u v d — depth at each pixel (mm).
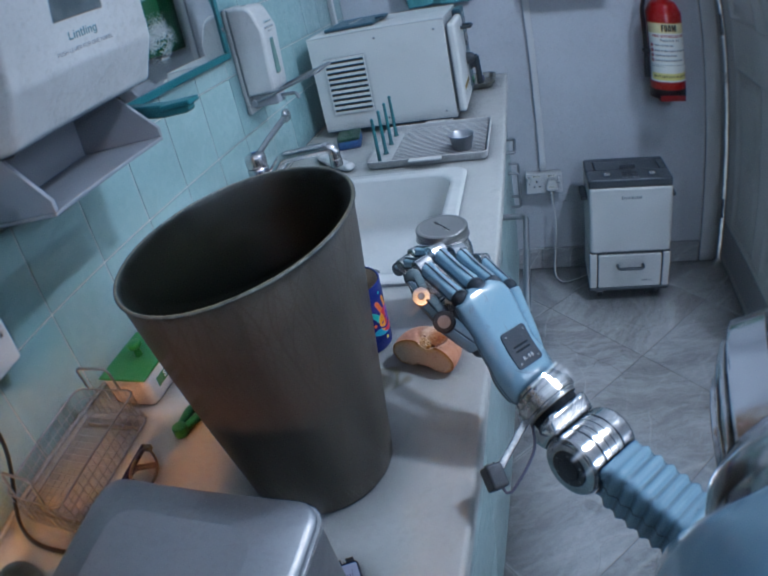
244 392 436
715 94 1895
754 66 1503
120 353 816
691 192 2159
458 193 1167
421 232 775
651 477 467
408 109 1627
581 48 1960
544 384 540
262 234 620
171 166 1050
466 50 1720
